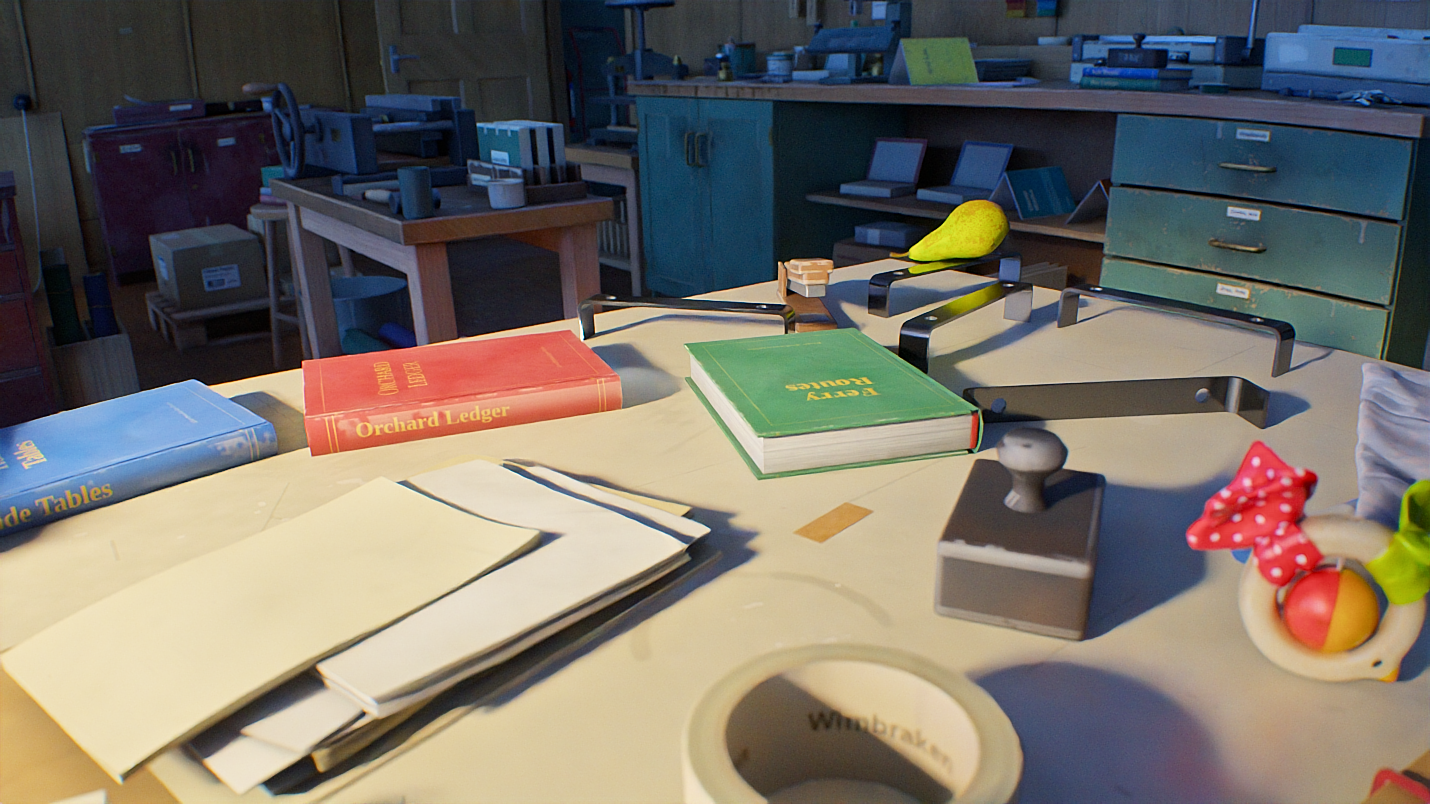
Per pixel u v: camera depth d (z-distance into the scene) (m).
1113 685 0.397
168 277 3.775
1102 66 2.565
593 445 0.655
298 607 0.426
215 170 4.969
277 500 0.584
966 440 0.625
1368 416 0.647
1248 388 0.665
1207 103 2.089
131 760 0.332
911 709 0.329
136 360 3.634
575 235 2.097
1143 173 2.280
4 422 2.500
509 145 2.073
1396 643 0.371
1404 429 0.642
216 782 0.350
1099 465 0.605
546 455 0.640
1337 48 2.090
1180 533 0.519
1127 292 0.859
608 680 0.408
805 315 0.920
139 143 4.719
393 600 0.429
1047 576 0.419
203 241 3.766
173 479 0.606
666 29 4.776
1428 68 1.946
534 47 5.715
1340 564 0.378
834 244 3.468
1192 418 0.676
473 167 2.211
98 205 4.868
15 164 4.735
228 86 5.283
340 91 5.641
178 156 4.845
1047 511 0.457
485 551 0.466
